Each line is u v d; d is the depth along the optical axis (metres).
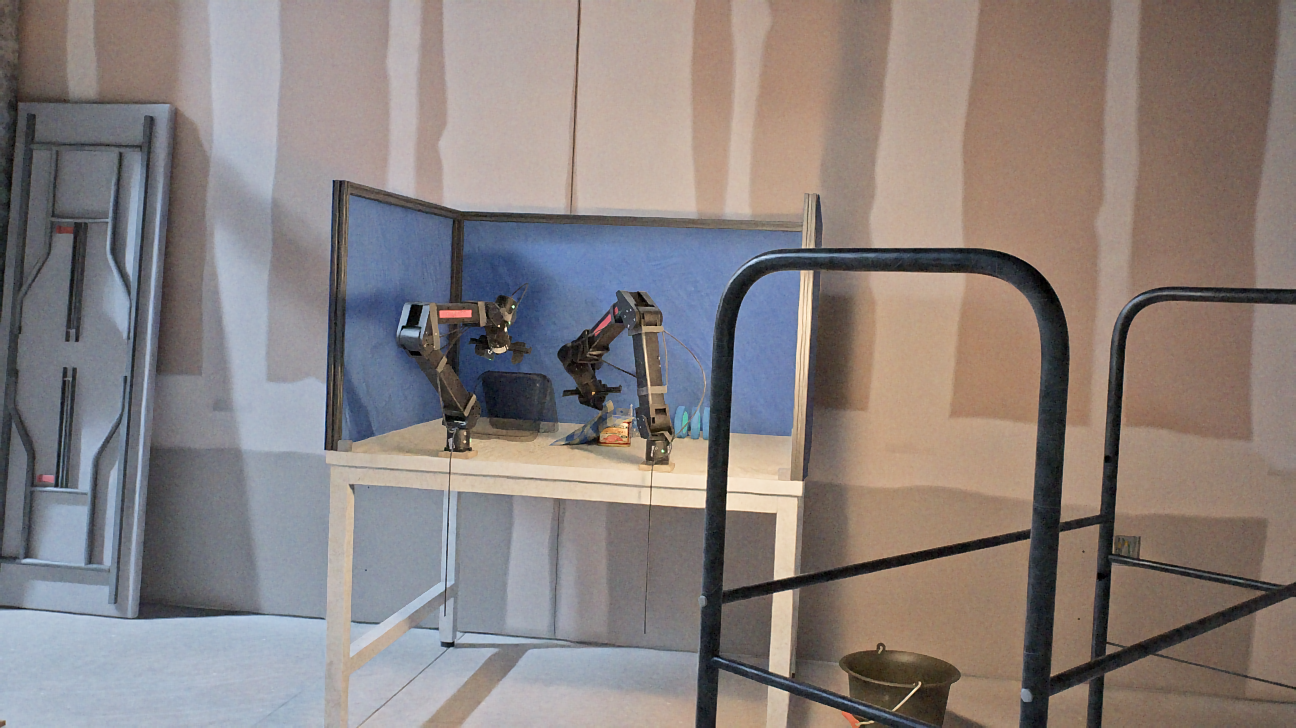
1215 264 3.763
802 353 2.873
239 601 4.324
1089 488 3.848
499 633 4.193
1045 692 1.270
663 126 4.016
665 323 3.925
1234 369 3.766
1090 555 3.857
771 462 3.210
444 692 3.567
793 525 2.896
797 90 3.944
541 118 4.080
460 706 3.452
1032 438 3.870
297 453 4.267
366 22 4.165
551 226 3.972
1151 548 3.826
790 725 3.414
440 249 3.881
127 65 4.311
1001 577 3.903
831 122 3.931
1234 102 3.735
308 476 4.264
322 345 4.236
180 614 4.272
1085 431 3.844
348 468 3.065
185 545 4.349
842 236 3.940
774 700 2.920
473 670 3.788
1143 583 3.834
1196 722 3.579
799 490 2.880
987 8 3.840
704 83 3.991
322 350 4.237
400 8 4.143
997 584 3.906
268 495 4.291
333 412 3.061
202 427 4.319
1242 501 3.777
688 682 3.763
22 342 4.285
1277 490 3.759
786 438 3.814
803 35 3.934
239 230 4.267
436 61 4.131
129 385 4.189
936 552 1.996
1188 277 3.777
